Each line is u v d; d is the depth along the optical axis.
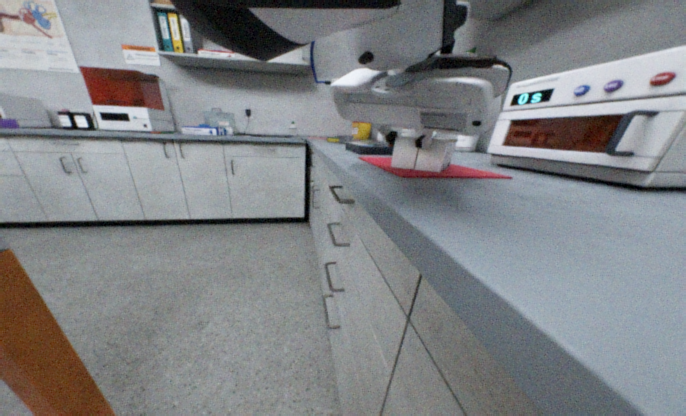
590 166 0.311
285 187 1.754
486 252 0.109
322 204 0.997
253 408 0.647
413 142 0.334
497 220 0.153
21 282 0.173
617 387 0.052
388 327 0.282
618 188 0.278
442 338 0.178
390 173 0.321
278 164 1.672
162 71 1.825
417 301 0.214
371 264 0.346
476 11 0.788
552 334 0.065
